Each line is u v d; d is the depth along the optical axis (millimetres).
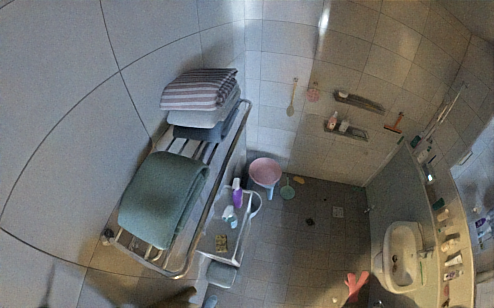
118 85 273
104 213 287
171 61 427
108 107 264
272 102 1425
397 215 1202
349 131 1386
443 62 560
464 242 390
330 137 1548
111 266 290
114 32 203
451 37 370
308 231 1664
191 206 336
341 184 2037
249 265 1446
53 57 100
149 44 316
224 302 1196
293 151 1833
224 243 843
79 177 216
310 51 994
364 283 1207
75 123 191
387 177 1526
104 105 252
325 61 1019
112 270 291
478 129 397
